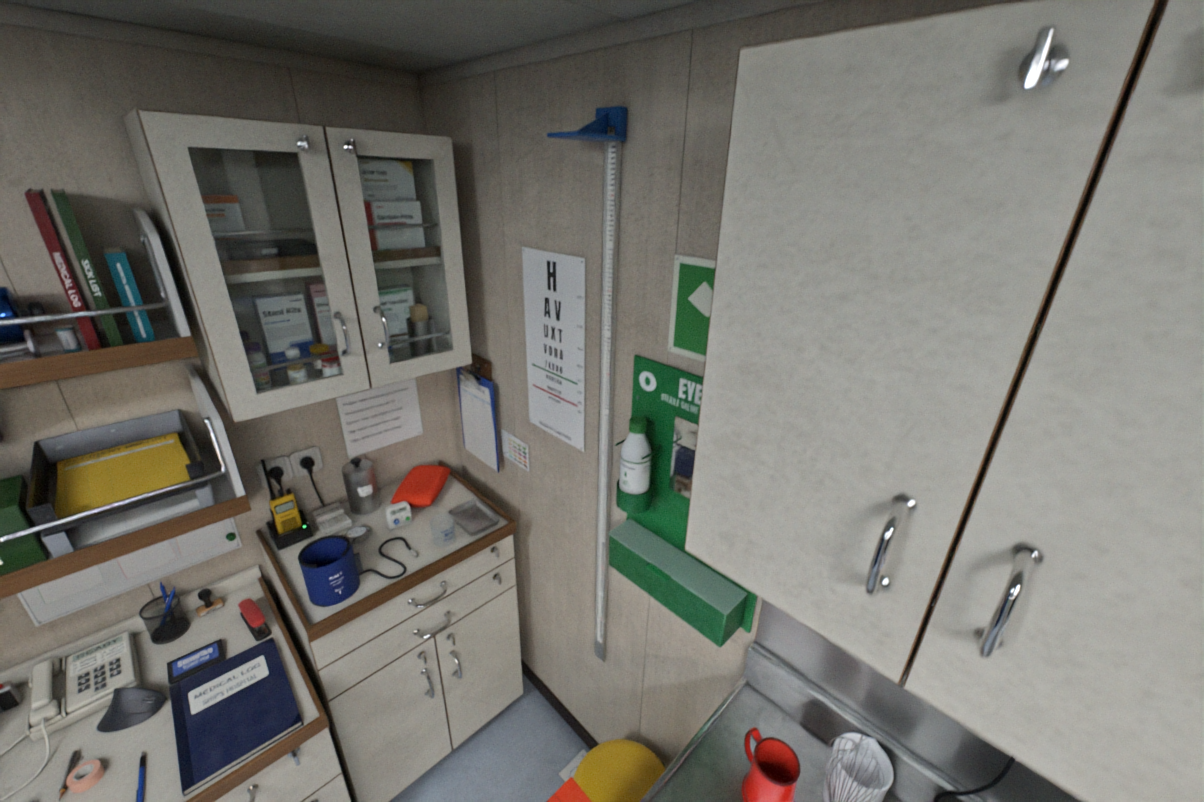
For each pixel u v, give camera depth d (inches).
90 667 47.44
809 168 17.52
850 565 20.47
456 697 64.90
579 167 42.79
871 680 35.53
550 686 75.83
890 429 17.91
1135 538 13.96
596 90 39.27
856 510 19.65
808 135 17.26
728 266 20.83
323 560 52.03
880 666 20.72
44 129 39.12
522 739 72.20
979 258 14.79
